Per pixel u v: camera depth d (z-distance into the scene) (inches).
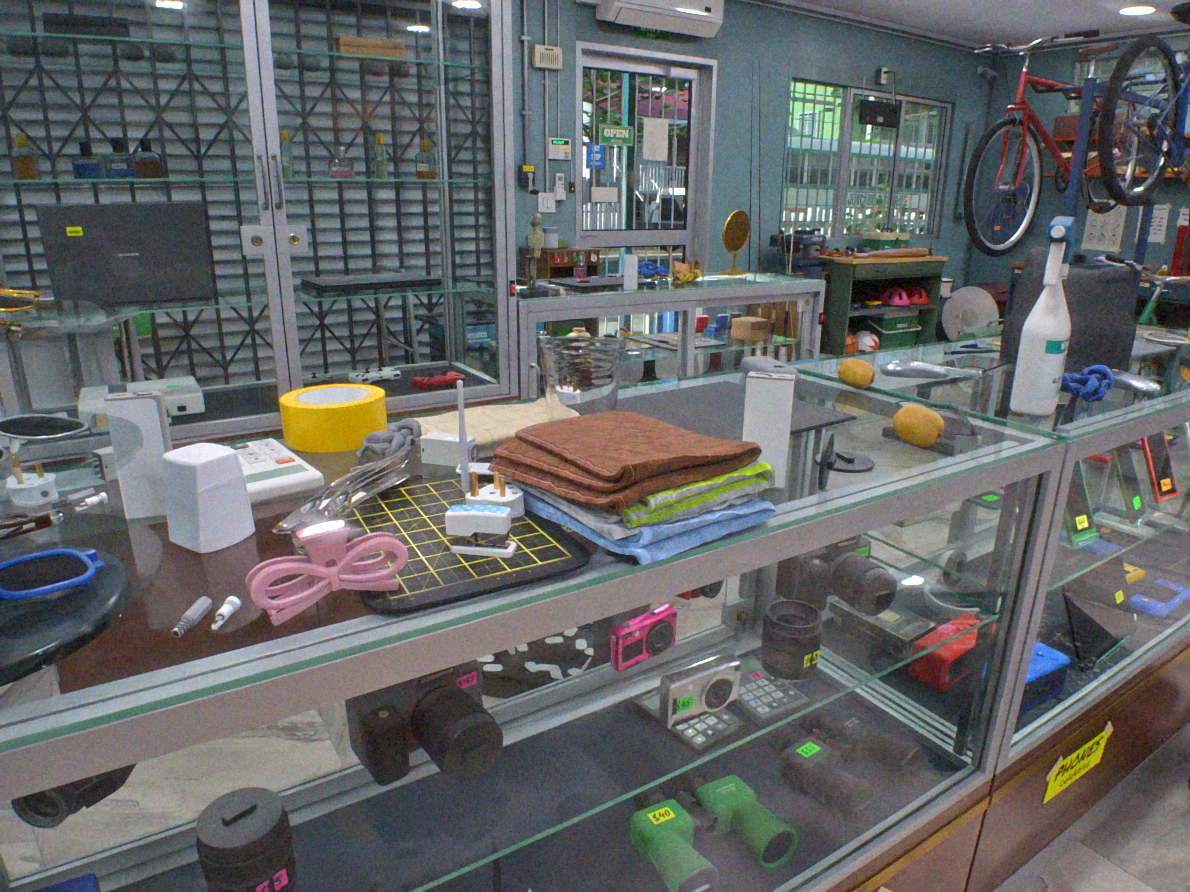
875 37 222.55
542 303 85.15
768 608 33.82
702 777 39.93
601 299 89.15
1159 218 220.40
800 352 113.90
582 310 88.35
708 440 26.48
